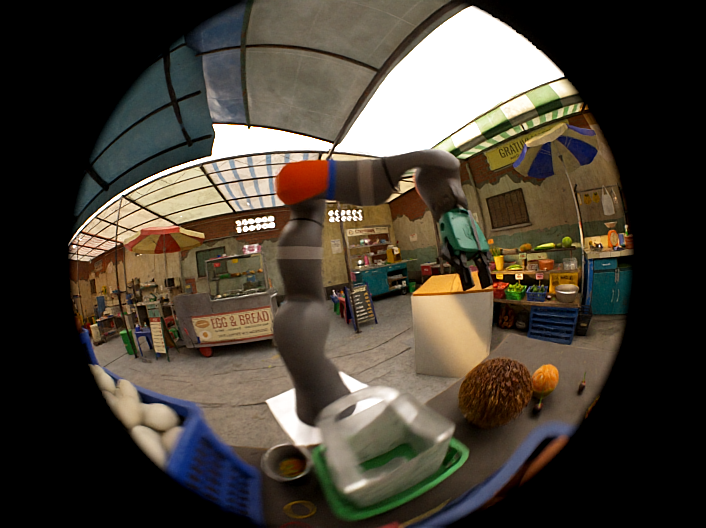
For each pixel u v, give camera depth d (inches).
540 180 58.28
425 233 181.94
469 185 118.35
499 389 5.46
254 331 78.75
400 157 13.98
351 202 17.34
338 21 11.30
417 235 194.63
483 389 6.21
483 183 105.09
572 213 40.02
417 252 199.23
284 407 18.76
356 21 11.24
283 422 15.53
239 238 162.64
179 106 23.44
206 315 68.68
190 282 86.55
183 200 93.41
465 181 120.91
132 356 33.41
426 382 43.82
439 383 41.33
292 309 16.87
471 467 2.78
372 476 4.46
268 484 3.02
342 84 36.96
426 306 47.14
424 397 37.35
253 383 50.74
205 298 69.36
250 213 167.83
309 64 28.19
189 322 63.69
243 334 76.20
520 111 20.74
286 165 15.01
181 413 3.20
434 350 45.94
